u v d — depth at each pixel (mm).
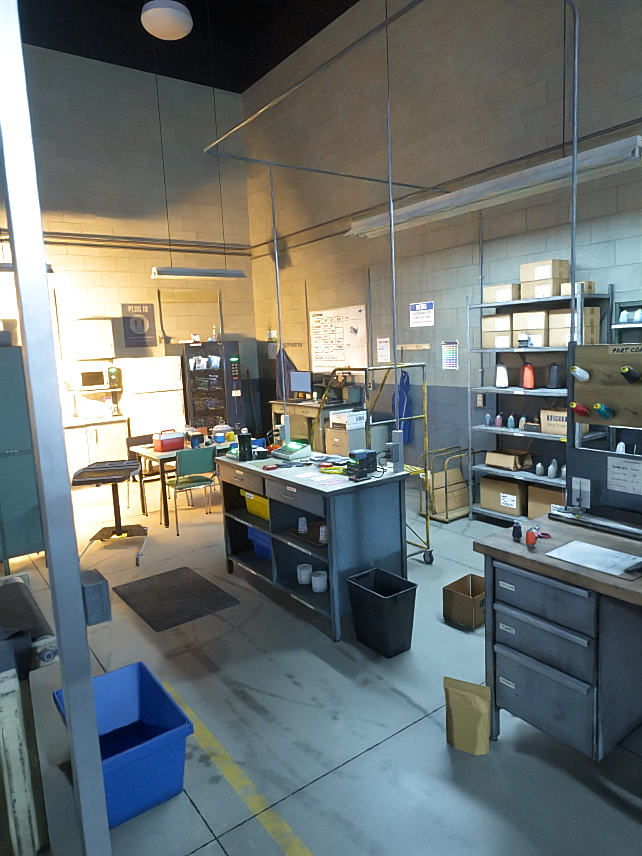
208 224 8692
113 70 7724
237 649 3373
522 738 2519
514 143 5188
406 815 2142
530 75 4987
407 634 3246
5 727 1486
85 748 1426
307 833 2084
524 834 2037
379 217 4765
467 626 3502
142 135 8017
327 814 2164
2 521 4585
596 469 2651
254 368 9360
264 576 4040
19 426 4600
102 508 6574
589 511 2594
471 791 2240
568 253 4902
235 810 2203
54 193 7434
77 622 1389
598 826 2055
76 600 1384
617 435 4698
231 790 2303
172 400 7825
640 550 2219
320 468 3841
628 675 2204
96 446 7444
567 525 2543
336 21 6894
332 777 2346
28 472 4667
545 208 5022
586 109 4636
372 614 3221
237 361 8290
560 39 4738
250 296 9207
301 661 3213
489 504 5401
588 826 2057
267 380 9205
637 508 2520
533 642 2269
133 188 8006
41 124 7281
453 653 3220
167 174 8266
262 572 4112
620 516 2481
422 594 3979
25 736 1825
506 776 2307
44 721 2794
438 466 6418
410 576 4289
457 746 2466
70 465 7278
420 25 5885
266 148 8433
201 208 8606
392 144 6397
